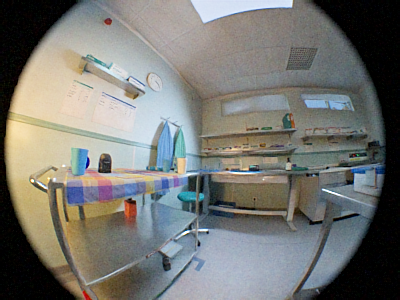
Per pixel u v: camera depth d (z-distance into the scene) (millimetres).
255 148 1732
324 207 745
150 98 1173
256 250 765
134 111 979
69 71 353
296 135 1568
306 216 1092
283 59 1064
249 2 405
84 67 408
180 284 437
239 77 1752
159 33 906
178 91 1718
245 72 1592
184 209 1731
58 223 101
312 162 1344
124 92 855
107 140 734
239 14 596
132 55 849
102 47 524
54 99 311
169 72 1482
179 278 498
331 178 766
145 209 828
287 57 999
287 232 905
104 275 142
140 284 316
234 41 1011
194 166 2145
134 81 836
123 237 400
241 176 1330
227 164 2190
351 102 765
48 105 280
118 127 827
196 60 1442
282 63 1149
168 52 1258
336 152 1053
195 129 2256
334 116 1093
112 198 259
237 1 430
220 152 2082
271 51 1007
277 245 741
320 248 163
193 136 2161
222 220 1583
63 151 412
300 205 1277
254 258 656
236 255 753
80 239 247
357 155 598
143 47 958
